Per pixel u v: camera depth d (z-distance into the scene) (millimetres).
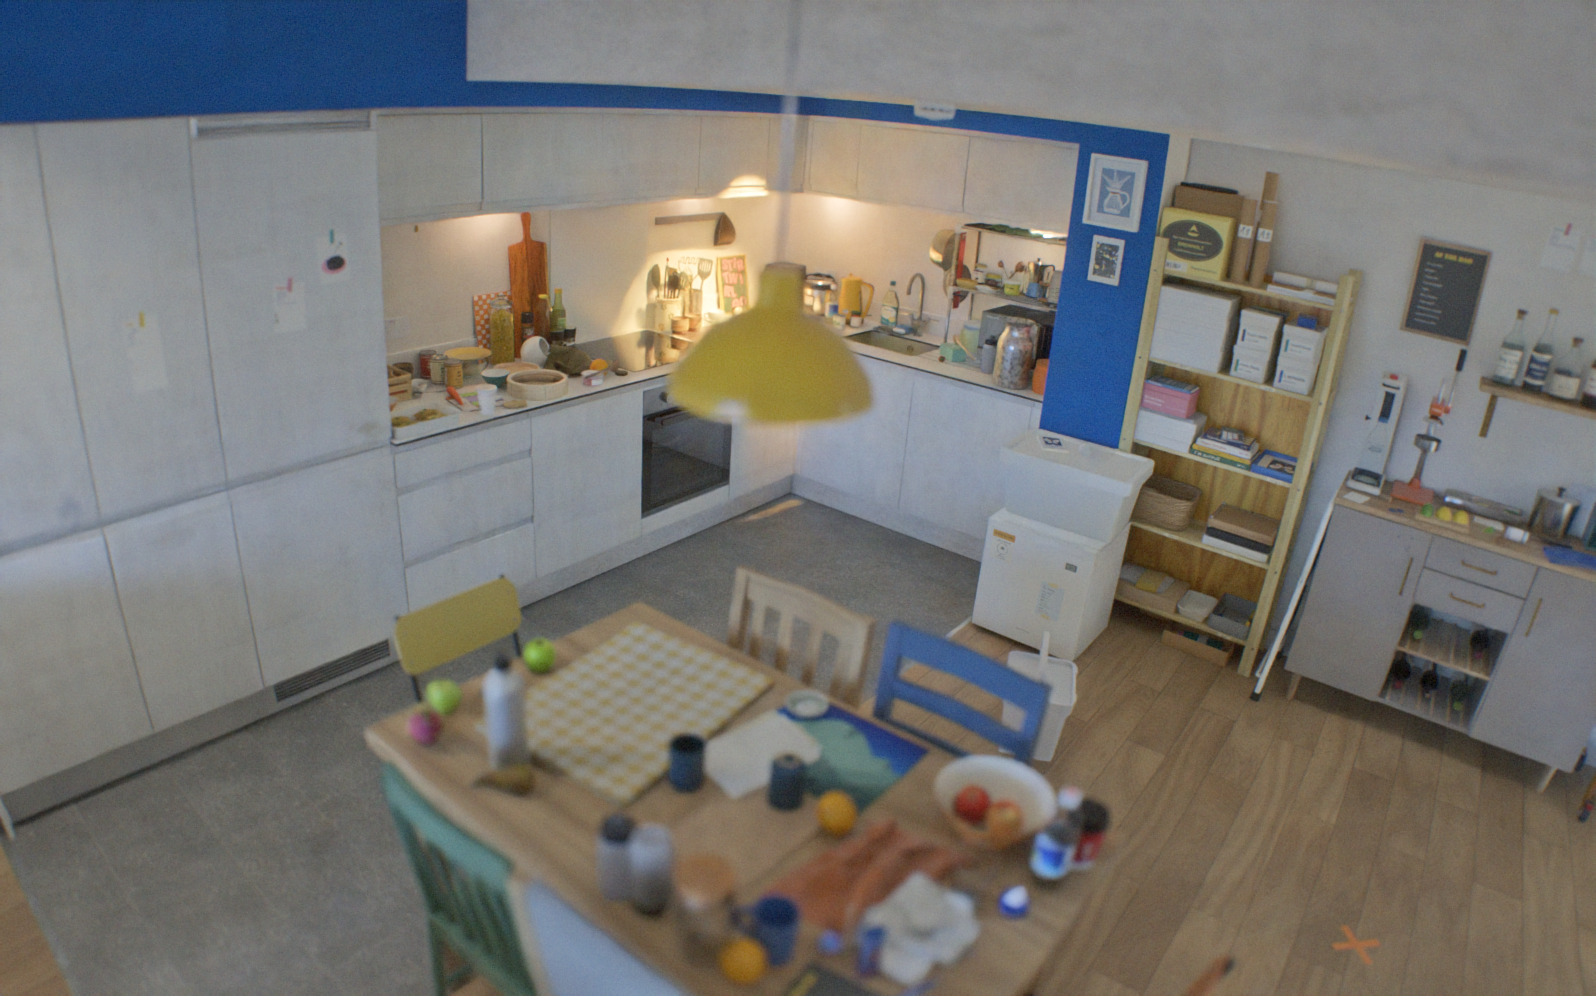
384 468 3208
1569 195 2073
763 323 1480
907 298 5245
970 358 4782
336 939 2312
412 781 1918
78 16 2010
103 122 2180
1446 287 3219
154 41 2167
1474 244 3130
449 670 3540
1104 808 1748
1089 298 3868
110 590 2536
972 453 4488
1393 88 1422
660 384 4187
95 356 2339
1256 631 3746
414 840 1757
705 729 2094
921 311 5102
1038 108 1839
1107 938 2503
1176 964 2409
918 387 4582
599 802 1868
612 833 1570
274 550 2950
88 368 2332
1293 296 3367
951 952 1538
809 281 5336
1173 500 3884
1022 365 4261
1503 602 2999
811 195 5459
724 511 4939
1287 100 1539
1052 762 3257
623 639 2416
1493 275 3114
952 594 4380
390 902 2460
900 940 1557
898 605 4256
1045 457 3792
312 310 2831
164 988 2081
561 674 2254
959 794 1833
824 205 5422
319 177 2715
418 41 2762
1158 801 3067
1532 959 2374
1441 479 3412
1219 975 1436
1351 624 3381
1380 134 1457
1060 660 3403
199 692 2848
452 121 3324
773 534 4857
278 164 2600
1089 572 3670
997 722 2095
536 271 4235
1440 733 3443
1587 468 3056
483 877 1572
